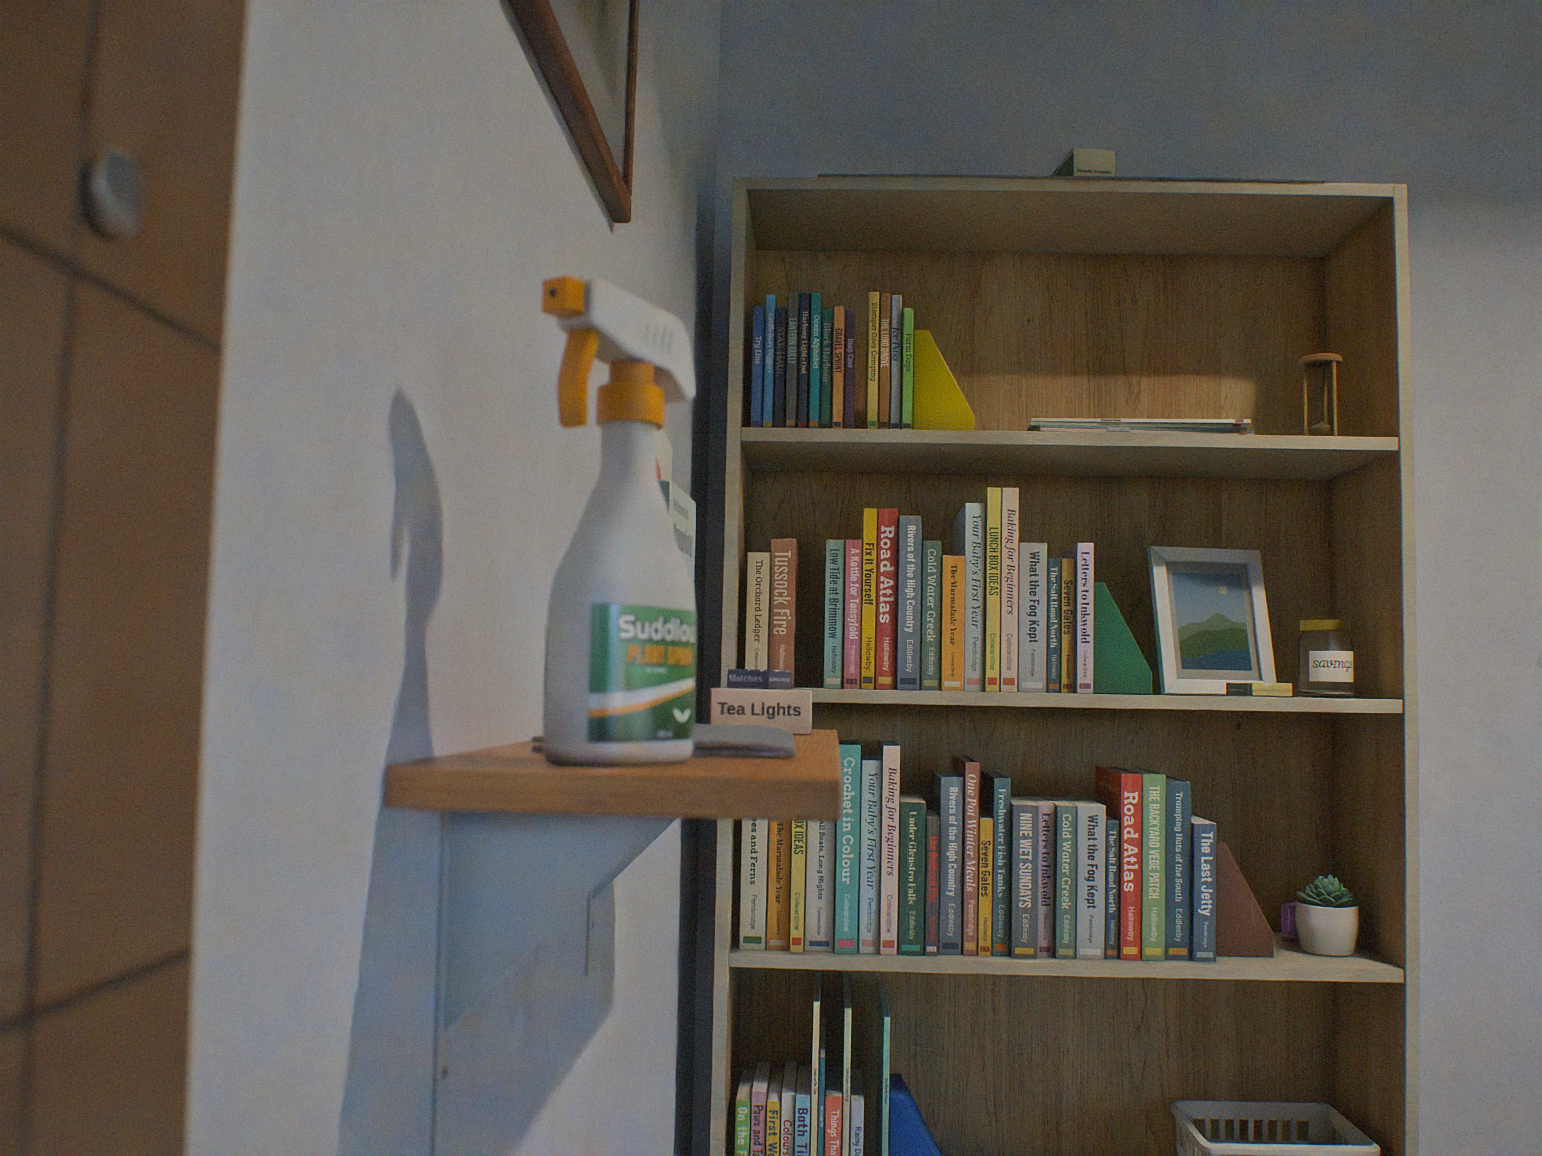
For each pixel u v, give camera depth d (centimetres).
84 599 27.4
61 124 26.1
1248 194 175.7
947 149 206.4
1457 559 197.9
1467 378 200.0
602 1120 116.4
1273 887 193.0
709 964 198.2
